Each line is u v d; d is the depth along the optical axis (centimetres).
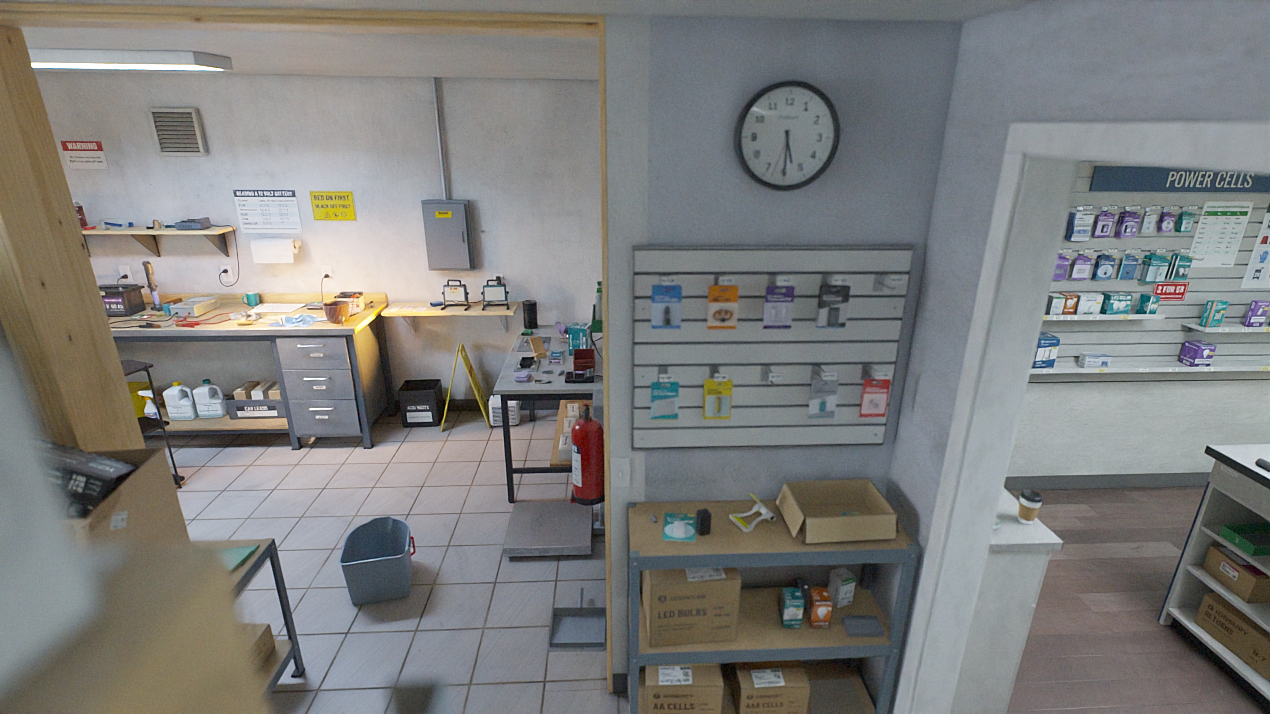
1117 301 344.0
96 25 172.7
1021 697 253.0
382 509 371.0
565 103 425.5
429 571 320.3
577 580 315.4
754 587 238.8
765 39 173.9
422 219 446.3
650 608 204.7
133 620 26.1
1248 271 353.3
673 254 191.3
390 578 295.6
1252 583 254.1
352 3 157.8
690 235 191.4
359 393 425.0
